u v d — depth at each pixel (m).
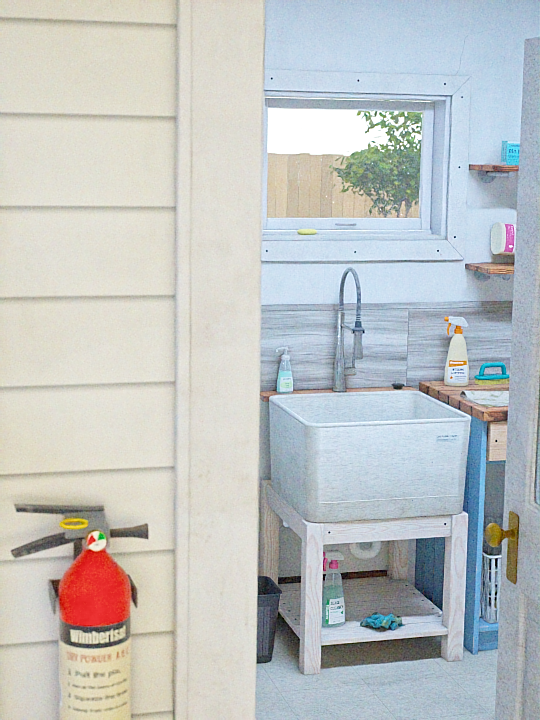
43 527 1.702
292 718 4.165
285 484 4.688
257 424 1.742
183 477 1.721
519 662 3.011
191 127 1.658
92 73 1.630
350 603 4.883
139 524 1.736
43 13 1.604
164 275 1.693
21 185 1.628
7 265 1.639
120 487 1.721
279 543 5.087
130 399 1.707
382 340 5.058
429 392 5.017
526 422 2.935
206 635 1.769
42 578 1.712
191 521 1.738
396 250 5.007
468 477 4.709
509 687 3.057
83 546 1.657
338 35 4.839
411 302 5.068
